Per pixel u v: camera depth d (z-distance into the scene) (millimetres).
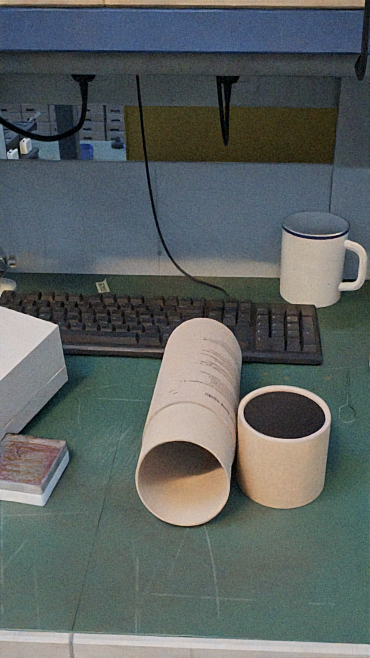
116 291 935
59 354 688
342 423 682
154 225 946
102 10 548
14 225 954
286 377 753
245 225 940
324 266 864
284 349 772
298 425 570
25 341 654
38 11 550
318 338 799
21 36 560
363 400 716
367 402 713
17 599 499
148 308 858
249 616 487
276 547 543
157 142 1054
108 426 677
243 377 753
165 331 795
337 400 716
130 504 583
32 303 854
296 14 544
